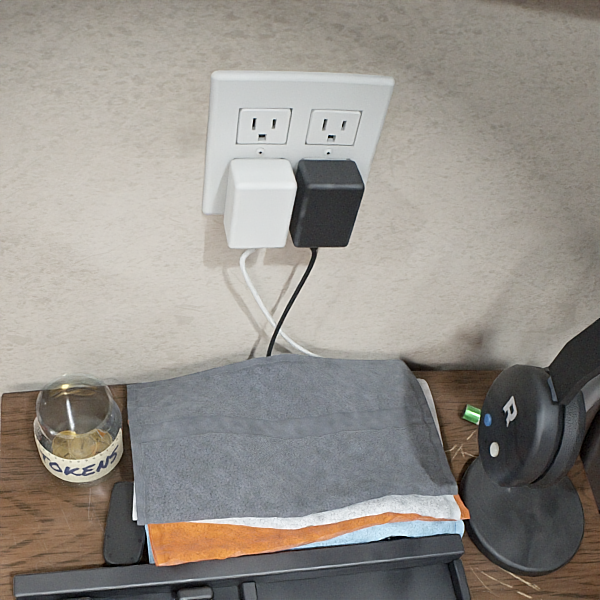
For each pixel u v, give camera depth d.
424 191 0.452
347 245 0.502
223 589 0.529
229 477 0.532
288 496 0.535
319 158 0.421
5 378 0.630
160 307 0.558
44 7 0.318
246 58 0.356
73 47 0.342
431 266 0.525
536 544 0.542
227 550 0.512
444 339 0.617
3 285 0.518
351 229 0.441
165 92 0.375
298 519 0.532
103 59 0.351
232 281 0.535
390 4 0.322
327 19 0.332
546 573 0.537
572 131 0.395
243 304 0.561
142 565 0.515
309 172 0.410
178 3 0.322
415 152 0.420
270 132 0.399
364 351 0.630
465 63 0.354
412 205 0.465
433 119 0.395
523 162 0.424
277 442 0.556
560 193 0.449
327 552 0.518
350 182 0.407
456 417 0.610
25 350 0.595
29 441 0.598
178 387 0.594
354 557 0.516
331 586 0.529
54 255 0.494
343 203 0.419
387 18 0.330
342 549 0.519
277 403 0.573
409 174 0.438
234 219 0.430
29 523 0.566
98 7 0.321
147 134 0.403
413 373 0.630
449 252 0.510
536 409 0.394
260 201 0.416
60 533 0.562
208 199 0.450
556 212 0.467
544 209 0.465
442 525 0.537
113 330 0.581
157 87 0.371
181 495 0.528
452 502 0.533
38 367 0.619
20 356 0.602
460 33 0.336
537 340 0.621
